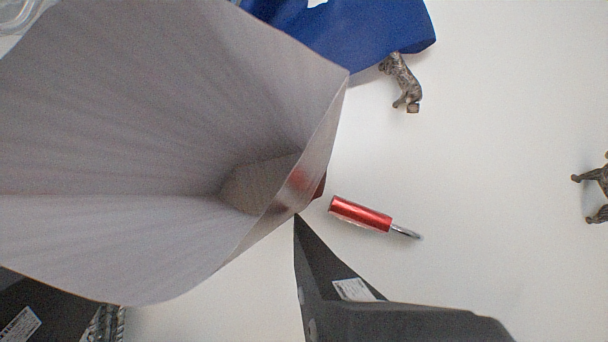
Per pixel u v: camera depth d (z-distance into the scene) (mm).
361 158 263
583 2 256
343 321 55
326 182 265
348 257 258
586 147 247
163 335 268
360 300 68
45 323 83
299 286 105
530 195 248
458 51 263
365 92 267
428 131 260
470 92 259
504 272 246
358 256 258
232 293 265
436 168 257
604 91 249
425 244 253
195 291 268
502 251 247
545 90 253
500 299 245
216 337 264
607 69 250
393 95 265
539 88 254
